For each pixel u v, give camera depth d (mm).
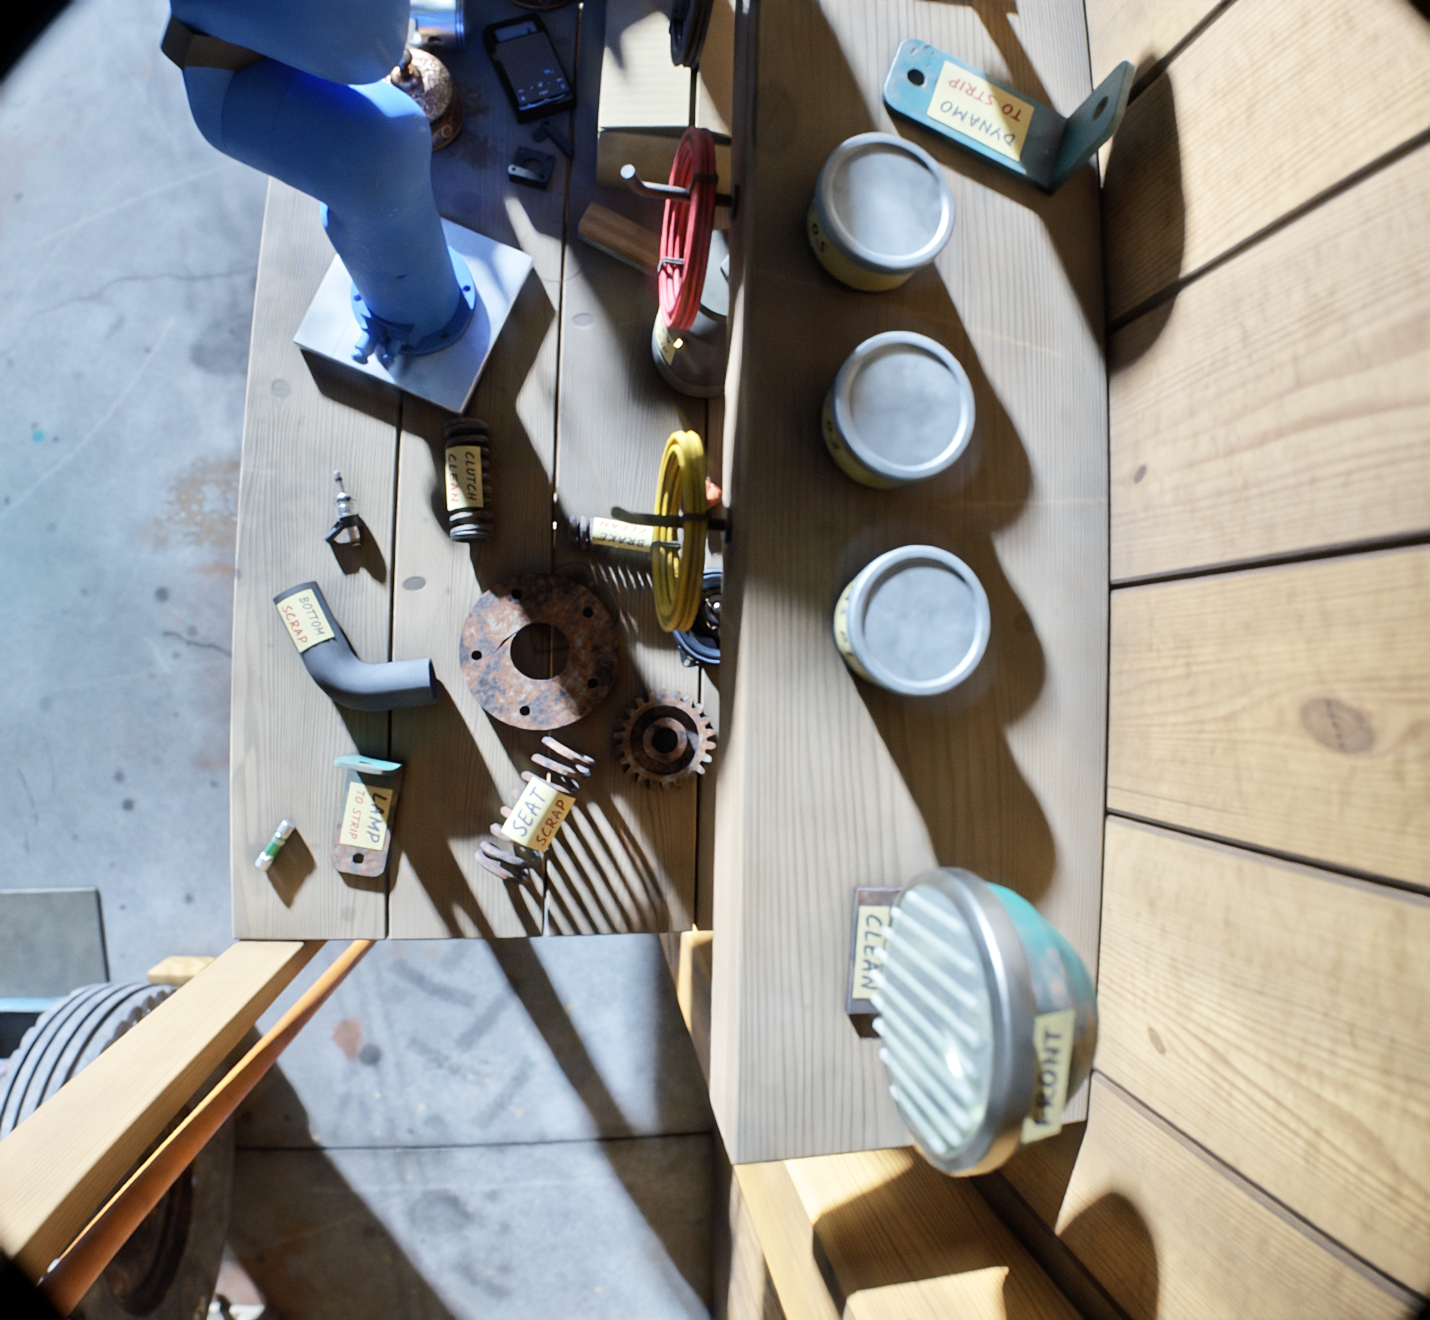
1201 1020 392
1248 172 365
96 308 1504
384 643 815
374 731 813
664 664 871
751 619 435
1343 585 323
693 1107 1737
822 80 446
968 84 458
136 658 1523
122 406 1518
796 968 439
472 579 833
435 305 753
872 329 450
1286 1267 318
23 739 1475
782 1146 436
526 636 843
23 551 1477
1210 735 399
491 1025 1655
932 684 413
